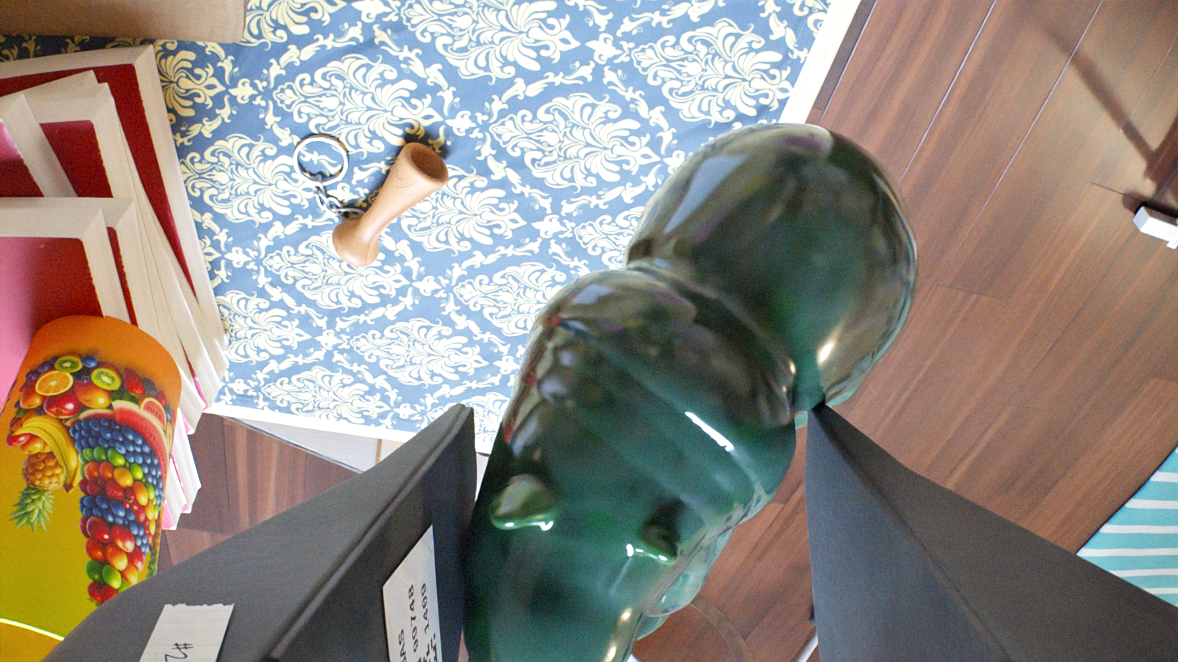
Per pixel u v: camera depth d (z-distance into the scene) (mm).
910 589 83
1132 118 1226
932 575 78
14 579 219
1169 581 2404
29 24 316
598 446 104
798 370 113
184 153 378
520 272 445
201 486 1738
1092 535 2129
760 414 104
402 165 372
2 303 286
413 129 382
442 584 112
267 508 1799
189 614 68
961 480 1880
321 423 517
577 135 391
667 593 133
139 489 274
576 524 105
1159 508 2062
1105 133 1247
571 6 346
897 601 87
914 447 1779
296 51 349
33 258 274
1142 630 63
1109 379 1674
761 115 388
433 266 438
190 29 331
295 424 517
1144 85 1182
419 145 382
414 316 461
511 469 110
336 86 363
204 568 77
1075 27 1116
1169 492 2008
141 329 328
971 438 1773
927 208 1345
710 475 105
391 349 477
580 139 392
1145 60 1150
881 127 1236
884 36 1131
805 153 110
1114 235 1398
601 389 104
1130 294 1503
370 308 455
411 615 98
